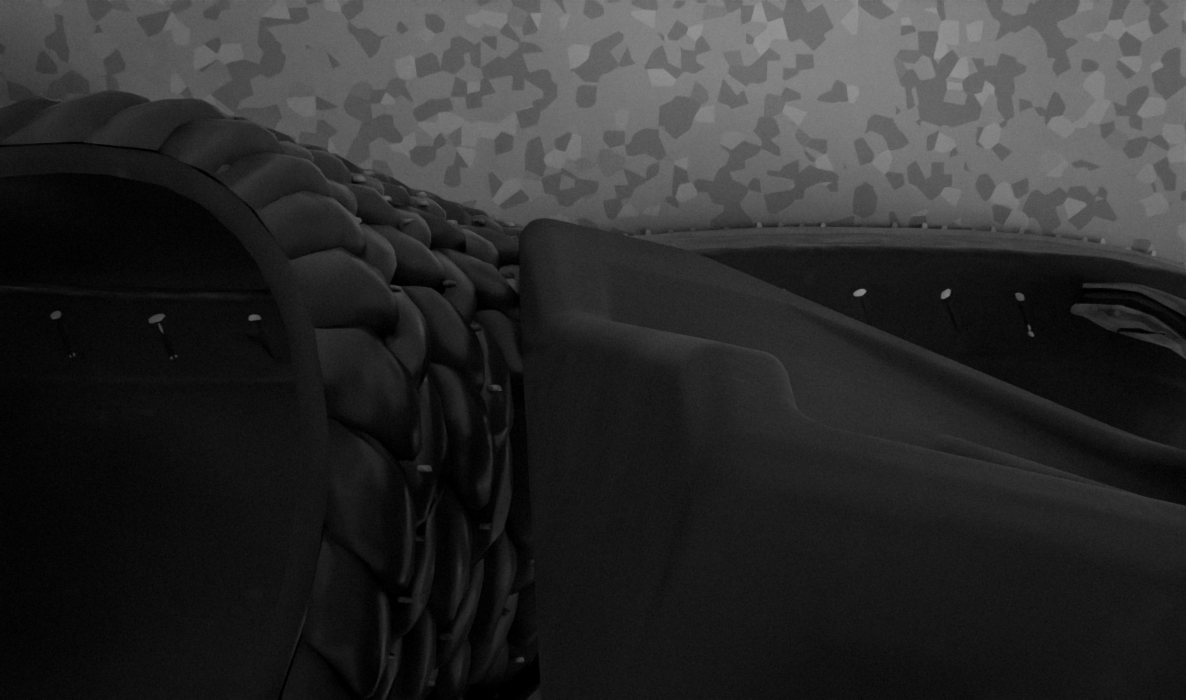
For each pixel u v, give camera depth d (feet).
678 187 0.681
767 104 0.681
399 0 0.653
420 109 0.661
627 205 0.680
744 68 0.677
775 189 0.687
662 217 0.683
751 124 0.681
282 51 0.650
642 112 0.674
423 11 0.655
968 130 0.695
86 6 0.637
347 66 0.654
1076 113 0.700
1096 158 0.705
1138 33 0.698
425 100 0.661
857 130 0.688
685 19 0.670
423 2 0.654
